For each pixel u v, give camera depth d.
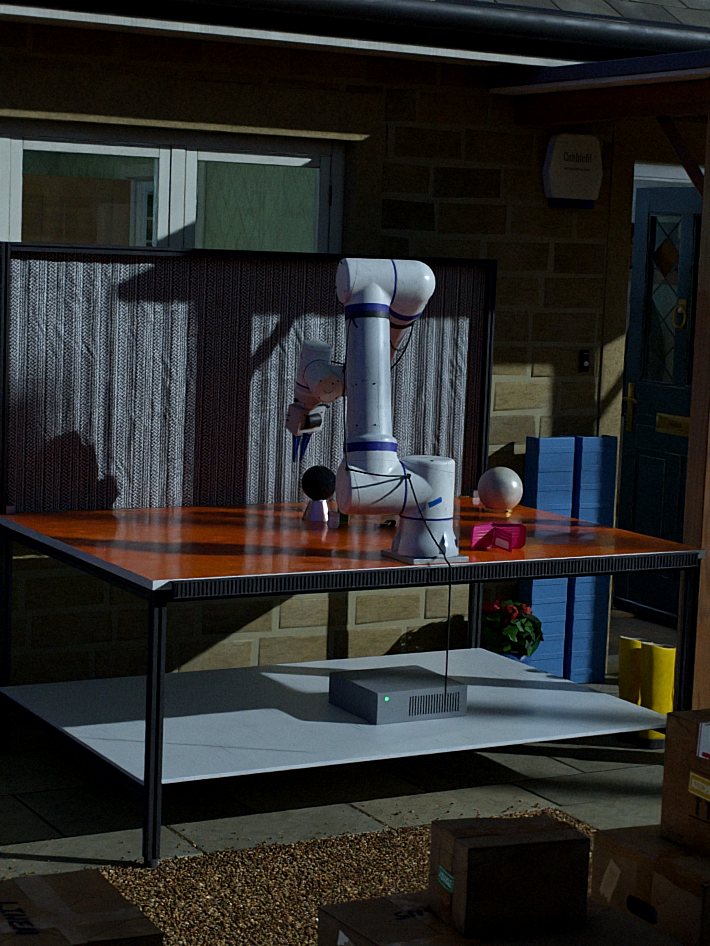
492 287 7.084
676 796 3.423
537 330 7.555
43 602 6.679
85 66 6.518
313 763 5.519
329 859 5.397
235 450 6.683
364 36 6.595
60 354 6.326
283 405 6.750
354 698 6.101
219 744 5.683
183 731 5.818
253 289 6.642
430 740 5.824
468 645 7.224
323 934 3.194
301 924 4.873
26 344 6.263
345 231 7.154
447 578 5.575
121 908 2.988
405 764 6.422
